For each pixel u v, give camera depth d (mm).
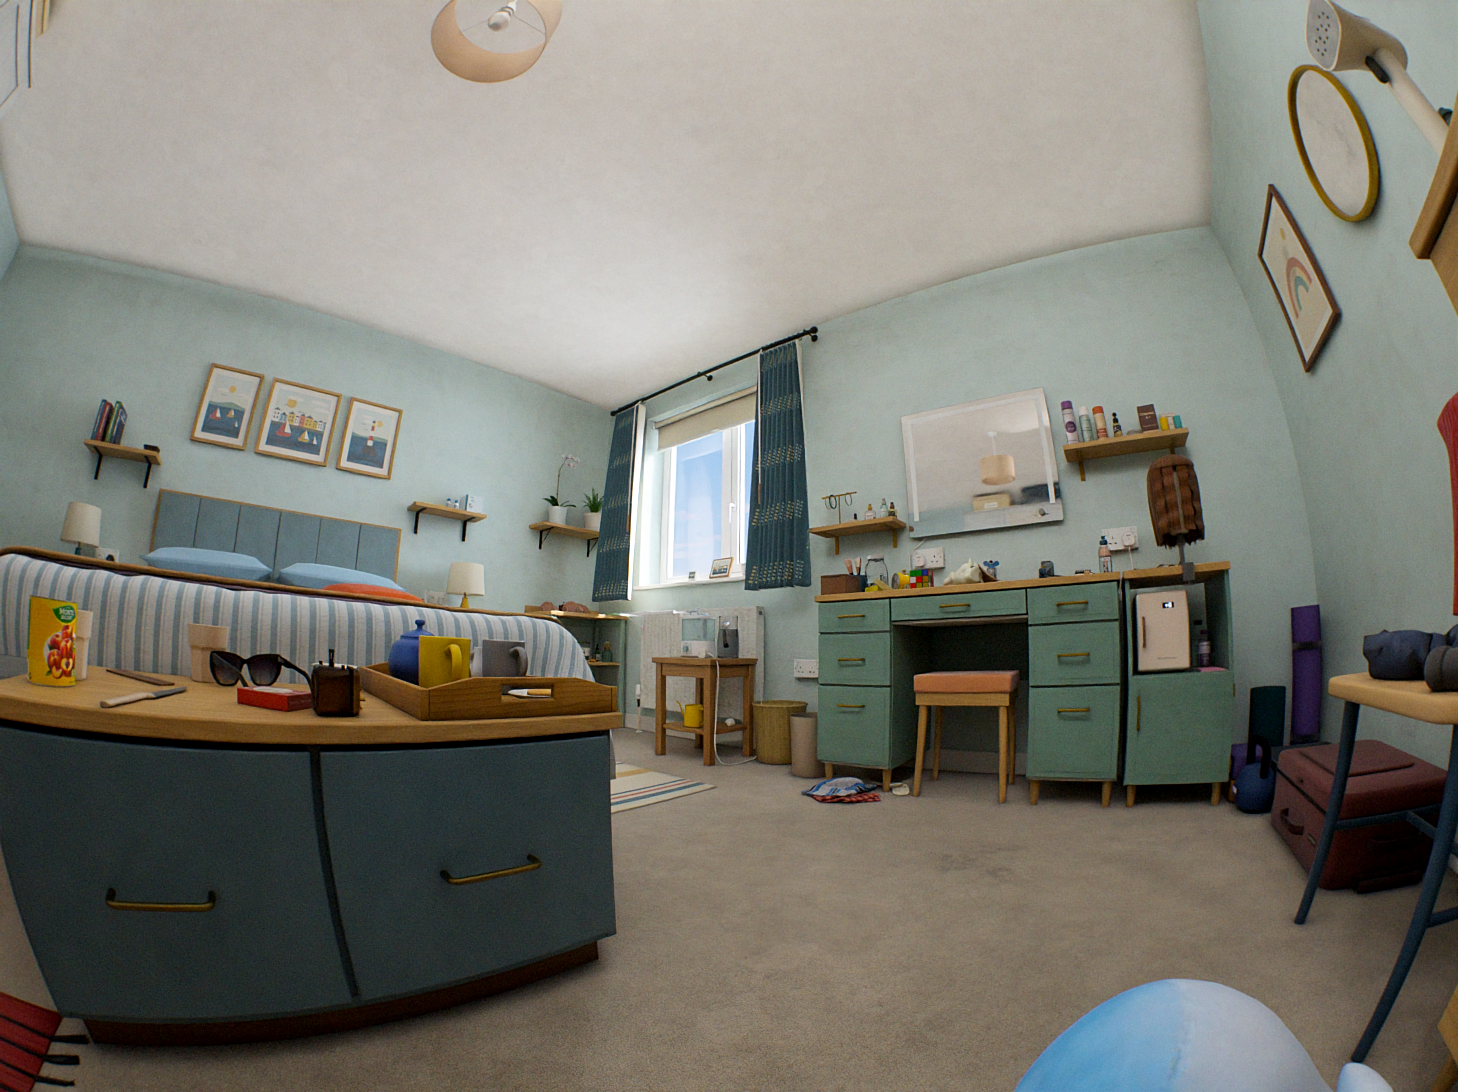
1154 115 1020
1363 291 526
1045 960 630
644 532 3596
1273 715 1150
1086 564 1840
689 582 3188
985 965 659
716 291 2537
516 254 2132
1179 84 836
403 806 511
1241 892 604
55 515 1059
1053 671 1483
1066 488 1918
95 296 1080
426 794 536
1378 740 659
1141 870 854
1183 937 553
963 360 2258
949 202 1778
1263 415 1349
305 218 1536
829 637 2034
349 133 1187
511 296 2462
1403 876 301
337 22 701
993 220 1835
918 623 1858
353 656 850
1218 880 686
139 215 987
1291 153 560
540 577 3429
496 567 3178
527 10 905
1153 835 1022
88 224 799
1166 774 1188
